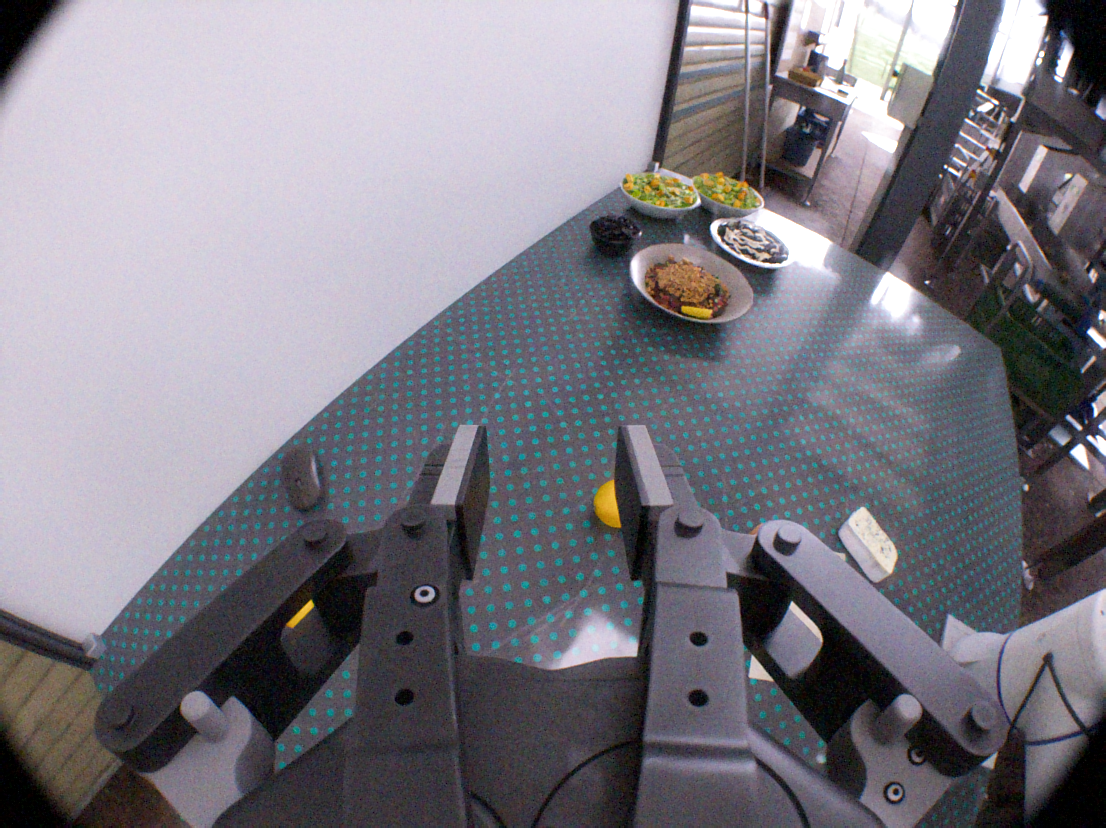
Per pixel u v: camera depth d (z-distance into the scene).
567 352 0.822
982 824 0.516
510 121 0.731
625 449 0.110
